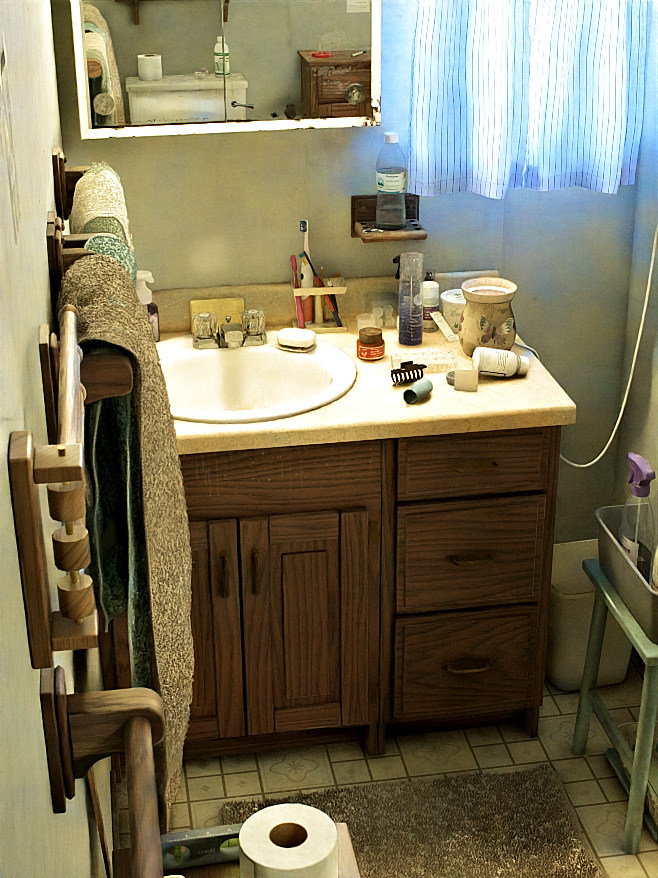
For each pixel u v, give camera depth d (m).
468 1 2.785
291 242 3.013
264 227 2.989
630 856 2.666
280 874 1.503
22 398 1.137
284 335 2.883
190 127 2.766
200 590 2.690
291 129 2.791
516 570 2.779
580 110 2.915
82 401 1.343
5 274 1.053
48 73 2.334
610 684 3.189
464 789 2.833
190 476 2.598
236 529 2.640
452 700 2.885
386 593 2.775
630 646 3.154
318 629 2.762
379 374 2.791
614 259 3.153
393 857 2.655
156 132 2.753
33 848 0.904
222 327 2.842
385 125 2.940
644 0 2.835
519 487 2.708
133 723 1.099
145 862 0.953
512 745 2.988
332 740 2.995
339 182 2.975
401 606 2.776
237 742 2.957
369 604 2.779
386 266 3.071
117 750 1.115
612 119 2.857
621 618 2.593
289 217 2.989
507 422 2.627
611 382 3.282
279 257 3.022
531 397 2.678
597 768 2.913
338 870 1.640
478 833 2.708
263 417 2.582
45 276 1.698
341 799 2.812
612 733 2.742
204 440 2.540
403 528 2.703
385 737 3.015
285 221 2.991
